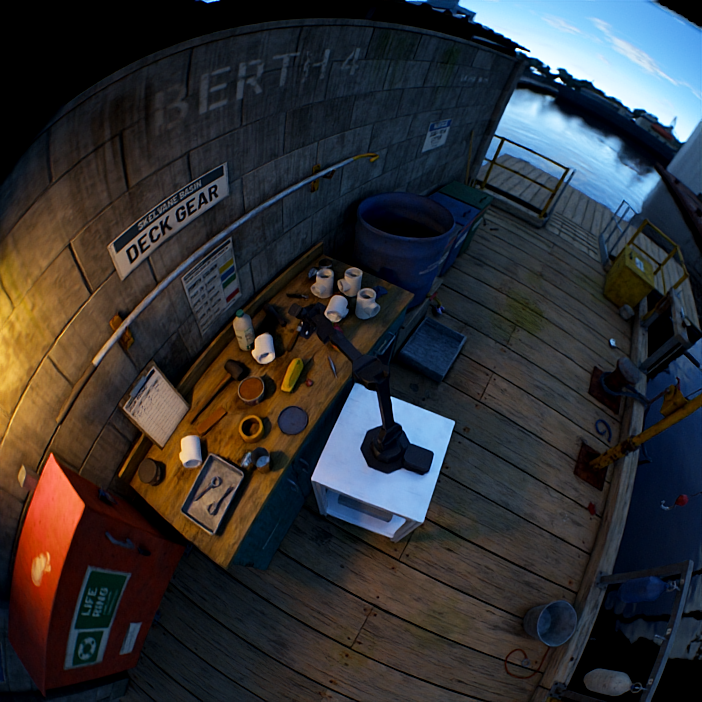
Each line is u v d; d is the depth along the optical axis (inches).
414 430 62.05
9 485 15.48
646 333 132.60
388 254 67.62
